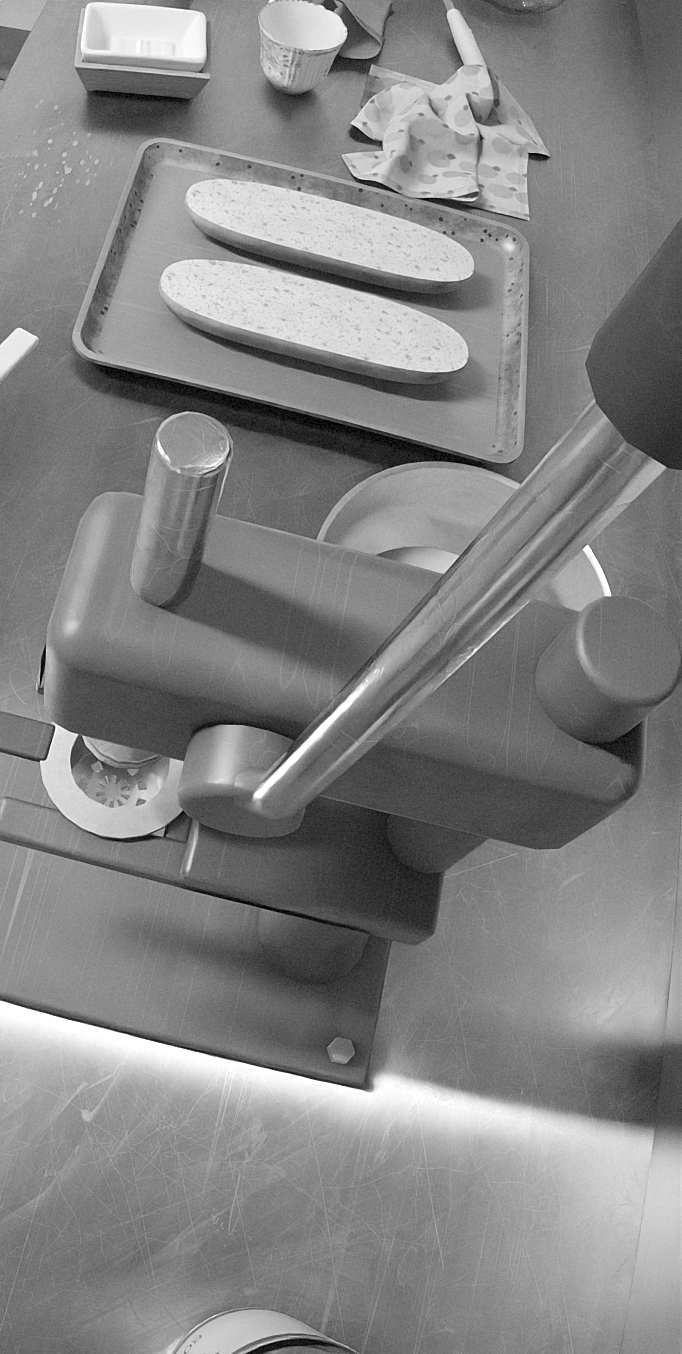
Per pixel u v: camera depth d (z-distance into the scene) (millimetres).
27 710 713
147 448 801
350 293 828
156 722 349
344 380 830
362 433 815
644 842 688
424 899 452
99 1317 564
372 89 993
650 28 1047
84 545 340
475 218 895
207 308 814
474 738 316
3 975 632
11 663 726
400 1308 567
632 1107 616
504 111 974
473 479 702
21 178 917
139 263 873
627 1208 590
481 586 172
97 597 330
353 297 827
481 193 937
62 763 479
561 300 886
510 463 789
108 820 469
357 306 823
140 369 806
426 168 944
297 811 282
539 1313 565
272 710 323
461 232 904
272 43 925
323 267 857
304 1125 611
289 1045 619
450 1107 616
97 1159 601
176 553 301
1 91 968
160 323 846
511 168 951
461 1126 611
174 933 645
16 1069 621
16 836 469
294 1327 493
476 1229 586
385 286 859
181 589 321
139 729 358
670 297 112
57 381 823
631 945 659
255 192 872
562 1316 564
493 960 654
